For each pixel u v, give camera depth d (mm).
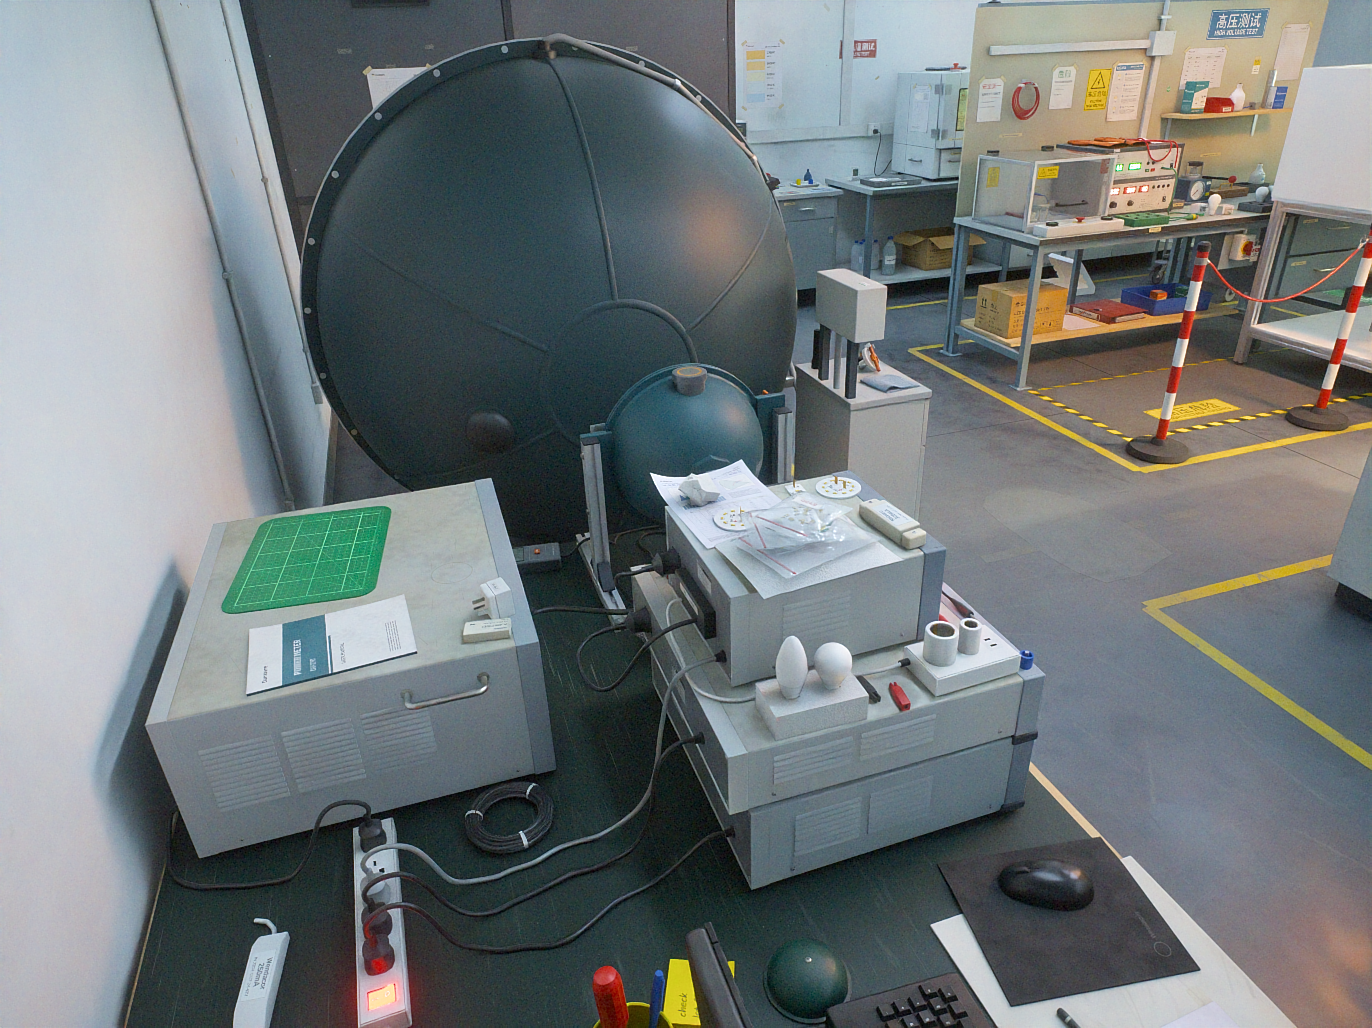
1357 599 2859
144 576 1373
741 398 1647
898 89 6417
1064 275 6727
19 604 968
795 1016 963
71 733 1035
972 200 4967
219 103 2844
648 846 1181
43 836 930
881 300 2418
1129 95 4997
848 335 2475
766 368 2525
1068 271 6615
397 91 2440
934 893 1100
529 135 2179
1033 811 1211
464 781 1255
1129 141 4729
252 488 2280
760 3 5981
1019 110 4768
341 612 1264
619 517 2571
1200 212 4781
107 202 1525
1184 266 5585
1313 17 5166
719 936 1057
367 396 2388
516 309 2134
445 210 2151
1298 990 1741
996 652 1091
